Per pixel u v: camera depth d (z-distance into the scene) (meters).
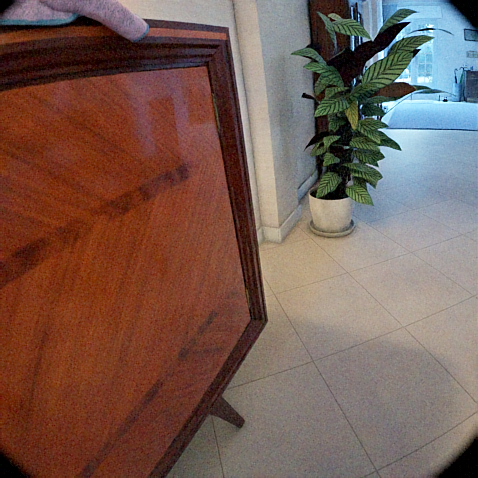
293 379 0.941
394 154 3.005
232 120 0.515
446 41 5.929
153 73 0.361
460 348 0.903
